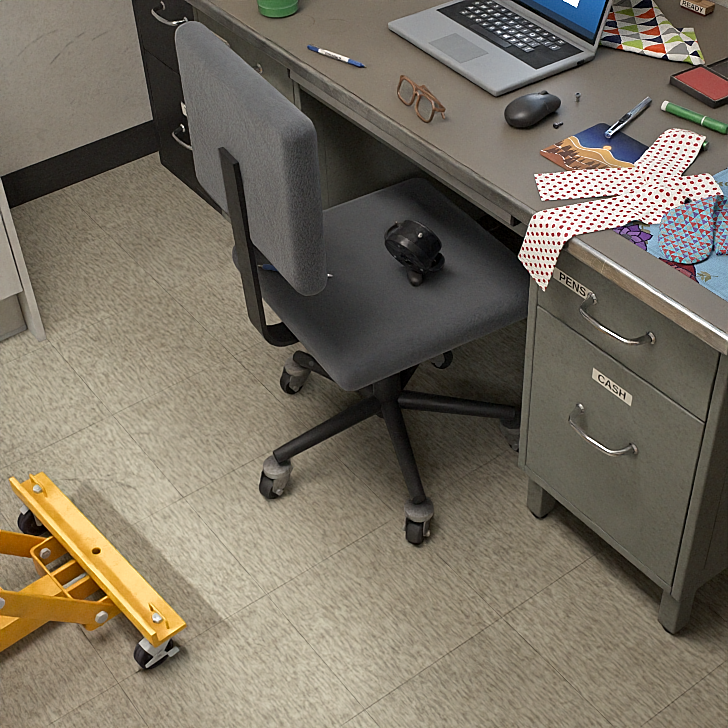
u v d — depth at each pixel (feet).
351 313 6.818
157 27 9.687
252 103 5.694
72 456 8.167
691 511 6.103
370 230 7.419
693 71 6.800
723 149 6.263
